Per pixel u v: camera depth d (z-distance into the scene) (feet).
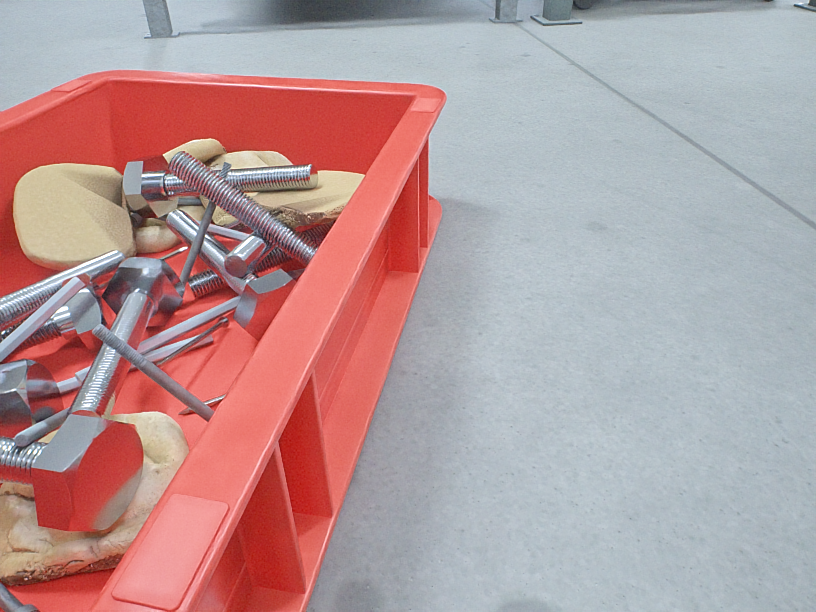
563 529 0.949
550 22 3.903
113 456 0.820
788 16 4.057
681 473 1.033
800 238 1.672
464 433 1.111
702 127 2.378
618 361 1.267
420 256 1.581
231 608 0.790
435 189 1.948
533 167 2.082
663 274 1.533
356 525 0.958
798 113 2.498
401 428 1.122
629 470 1.040
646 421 1.130
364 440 1.096
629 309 1.414
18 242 1.546
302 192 1.437
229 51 3.440
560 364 1.261
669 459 1.058
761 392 1.189
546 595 0.863
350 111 1.715
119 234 1.504
